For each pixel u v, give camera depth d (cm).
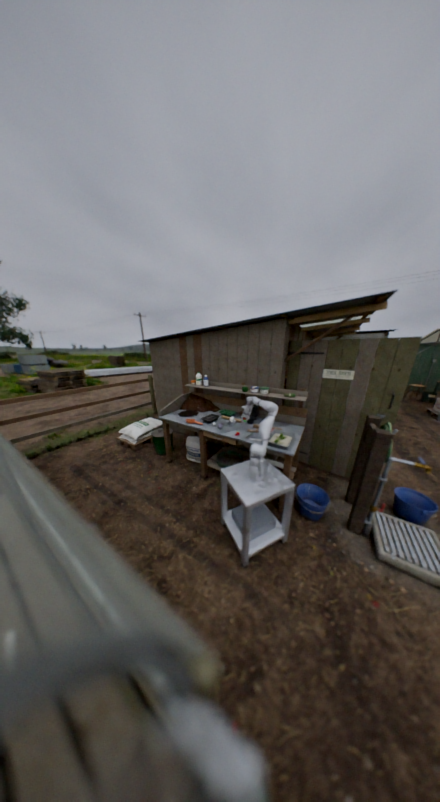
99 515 170.5
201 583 120.5
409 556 129.0
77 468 239.1
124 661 17.4
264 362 216.6
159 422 323.2
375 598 113.2
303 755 69.2
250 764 19.9
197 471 233.2
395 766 67.3
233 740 24.1
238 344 227.8
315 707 78.5
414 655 92.0
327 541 147.3
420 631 99.9
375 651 93.2
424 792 63.4
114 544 144.9
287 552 139.1
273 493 119.6
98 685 48.5
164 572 126.5
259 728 74.1
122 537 150.3
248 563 131.8
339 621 103.5
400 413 451.2
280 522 163.6
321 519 166.5
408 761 68.1
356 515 149.0
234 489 124.0
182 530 156.2
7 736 42.1
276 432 183.0
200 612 107.1
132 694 61.5
